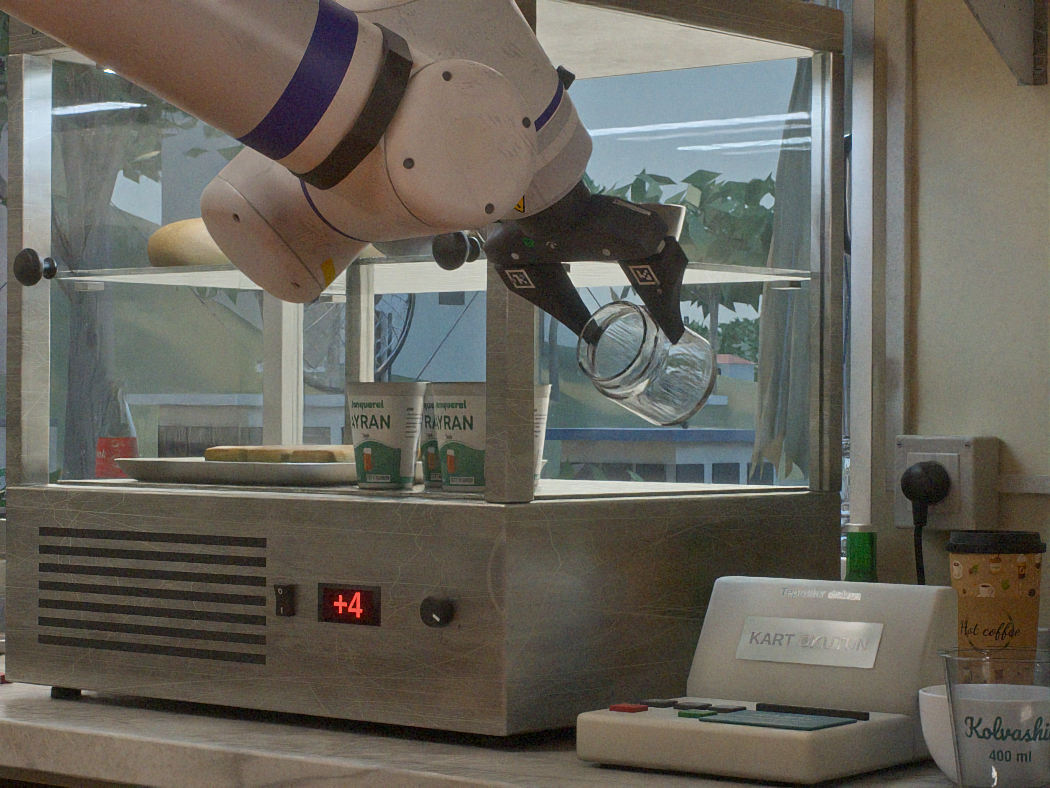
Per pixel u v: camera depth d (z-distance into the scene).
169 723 2.186
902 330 2.342
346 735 2.111
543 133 1.742
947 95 2.329
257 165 1.653
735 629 2.048
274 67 1.484
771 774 1.831
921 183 2.345
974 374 2.308
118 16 1.453
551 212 1.794
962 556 2.167
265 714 2.254
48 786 2.426
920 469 2.258
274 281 1.683
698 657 2.054
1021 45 2.255
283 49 1.484
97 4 1.447
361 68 1.507
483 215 1.532
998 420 2.292
